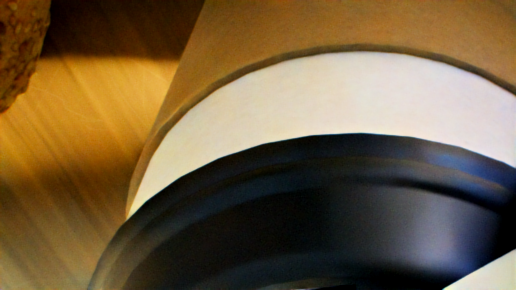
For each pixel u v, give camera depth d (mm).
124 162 270
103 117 263
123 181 274
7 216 282
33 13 225
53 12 247
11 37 222
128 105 261
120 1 245
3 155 271
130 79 257
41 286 295
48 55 254
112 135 266
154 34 249
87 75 256
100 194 276
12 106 262
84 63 255
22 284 295
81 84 258
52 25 249
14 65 228
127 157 269
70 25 249
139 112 262
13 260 290
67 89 259
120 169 272
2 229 285
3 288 296
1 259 290
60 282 294
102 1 245
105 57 253
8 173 274
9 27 221
